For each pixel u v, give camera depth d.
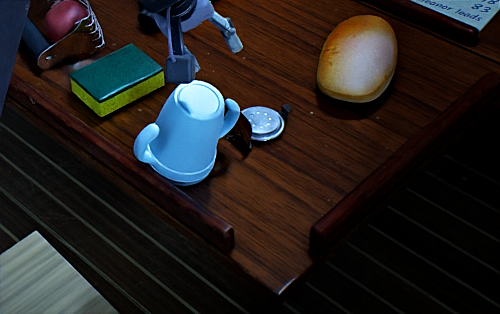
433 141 1.089
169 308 1.846
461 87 1.180
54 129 1.205
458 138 1.132
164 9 0.906
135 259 1.942
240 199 1.084
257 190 1.091
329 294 1.833
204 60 1.272
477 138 1.814
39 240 1.100
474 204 1.957
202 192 1.098
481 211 1.942
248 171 1.114
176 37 0.890
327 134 1.145
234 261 1.022
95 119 1.210
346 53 1.171
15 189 2.124
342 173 1.097
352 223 1.039
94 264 1.944
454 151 1.873
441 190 1.992
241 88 1.222
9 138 2.250
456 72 1.200
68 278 1.055
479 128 1.798
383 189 1.053
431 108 1.159
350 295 1.826
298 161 1.118
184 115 1.035
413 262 1.868
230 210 1.074
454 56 1.222
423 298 1.807
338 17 1.307
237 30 1.311
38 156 2.193
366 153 1.116
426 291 1.817
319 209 1.061
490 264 1.848
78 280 1.052
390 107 1.167
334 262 1.885
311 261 1.011
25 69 1.301
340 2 1.331
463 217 1.936
